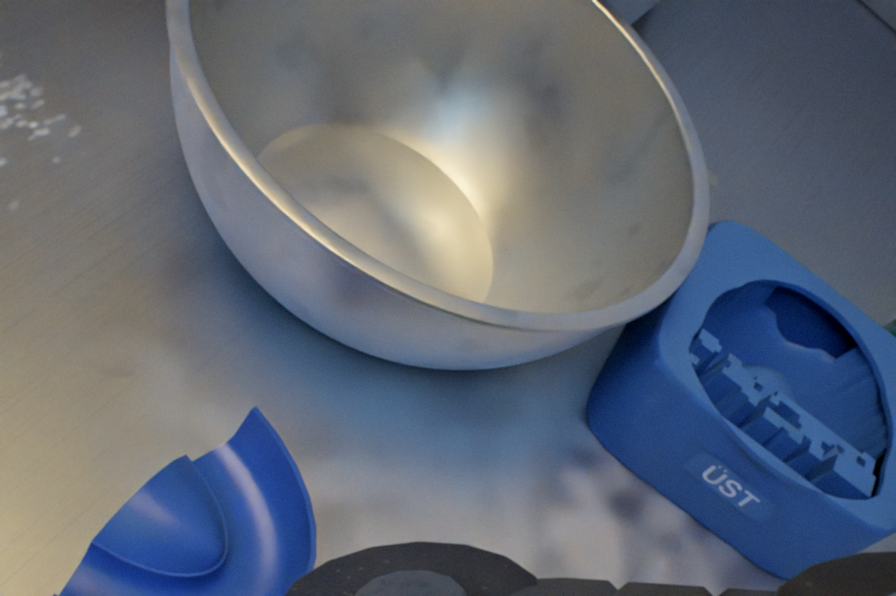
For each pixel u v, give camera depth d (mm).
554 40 371
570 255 367
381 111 382
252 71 351
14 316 298
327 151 364
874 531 337
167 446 299
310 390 326
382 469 324
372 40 374
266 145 359
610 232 361
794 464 347
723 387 345
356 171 362
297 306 300
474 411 348
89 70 347
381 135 383
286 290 294
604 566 340
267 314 332
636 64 357
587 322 289
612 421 354
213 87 335
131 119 345
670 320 341
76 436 289
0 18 342
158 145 345
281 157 357
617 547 346
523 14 370
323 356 334
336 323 295
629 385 343
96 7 361
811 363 391
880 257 480
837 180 494
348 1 364
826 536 344
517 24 373
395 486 323
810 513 339
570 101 375
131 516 269
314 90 370
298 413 321
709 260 362
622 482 360
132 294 316
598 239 363
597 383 367
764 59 516
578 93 373
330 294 282
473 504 331
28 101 332
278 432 315
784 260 379
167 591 277
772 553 359
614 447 359
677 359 334
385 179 365
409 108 384
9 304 299
